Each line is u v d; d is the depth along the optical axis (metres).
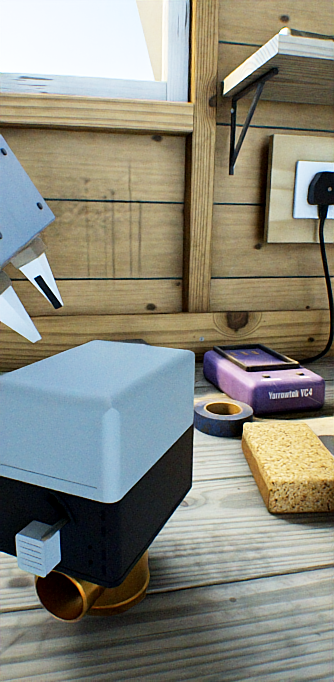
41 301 0.770
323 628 0.260
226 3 0.730
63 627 0.260
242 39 0.746
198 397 0.618
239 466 0.441
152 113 0.701
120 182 0.756
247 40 0.748
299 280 0.855
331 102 0.730
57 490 0.223
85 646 0.248
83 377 0.236
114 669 0.234
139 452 0.230
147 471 0.242
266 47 0.551
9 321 0.344
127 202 0.774
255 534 0.344
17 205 0.358
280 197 0.750
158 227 0.783
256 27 0.747
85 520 0.219
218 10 0.689
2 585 0.290
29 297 0.765
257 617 0.269
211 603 0.279
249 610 0.274
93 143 0.735
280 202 0.751
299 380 0.563
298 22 0.758
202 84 0.707
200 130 0.721
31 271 0.404
